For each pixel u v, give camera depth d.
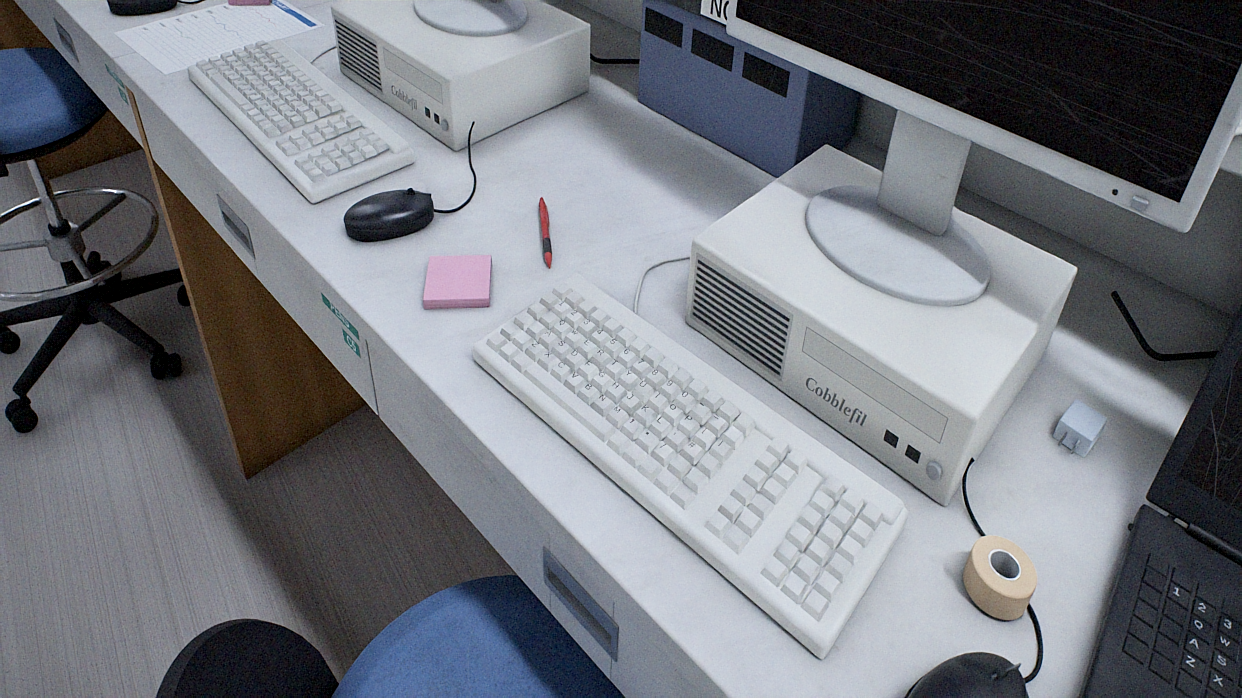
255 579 1.578
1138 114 0.612
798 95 1.049
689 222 1.026
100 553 1.598
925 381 0.681
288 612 1.531
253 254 1.104
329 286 0.891
